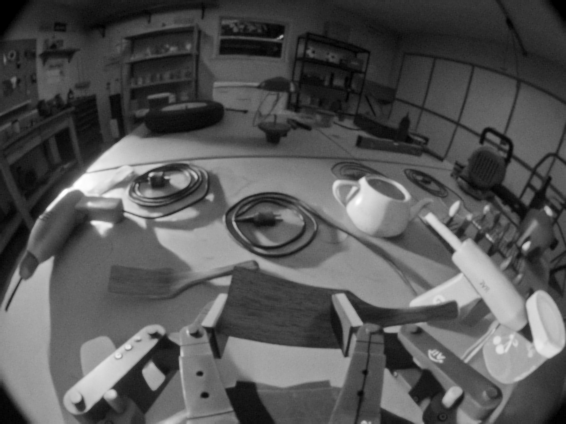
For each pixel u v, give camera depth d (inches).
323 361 6.85
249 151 23.09
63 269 6.86
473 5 26.18
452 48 68.86
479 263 5.50
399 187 13.90
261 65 108.53
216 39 88.77
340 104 132.09
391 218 11.84
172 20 70.56
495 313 4.40
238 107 101.67
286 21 91.09
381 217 11.97
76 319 5.22
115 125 88.69
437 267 11.74
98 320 5.81
